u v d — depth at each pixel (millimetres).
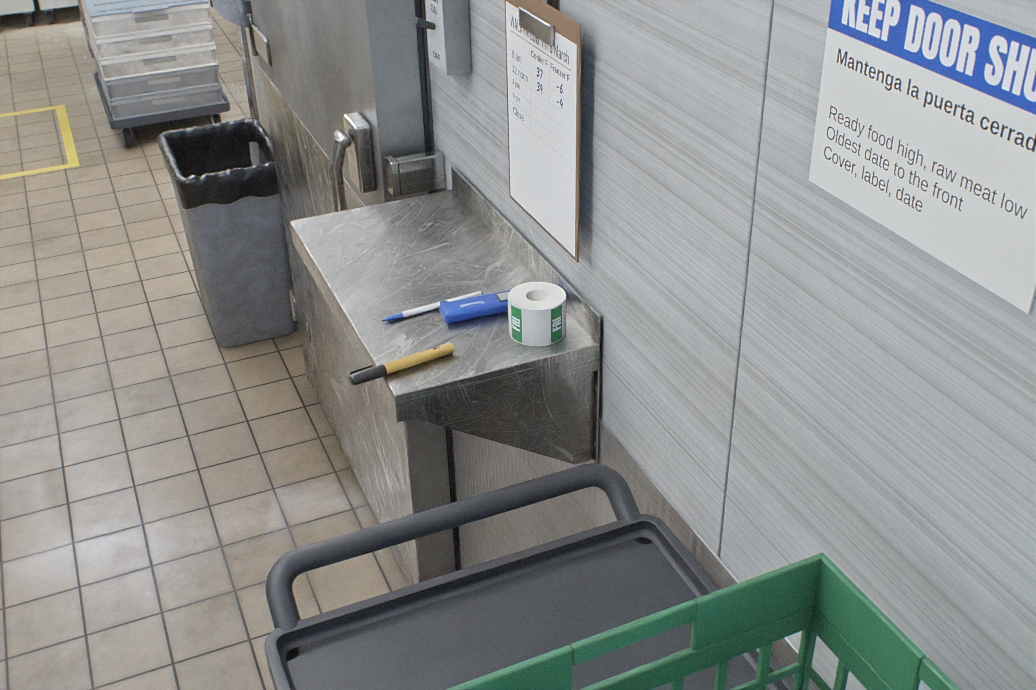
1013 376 759
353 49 1822
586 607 1188
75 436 2977
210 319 3397
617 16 1162
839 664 855
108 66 4484
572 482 1283
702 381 1175
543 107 1344
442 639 1155
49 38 6088
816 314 955
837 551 1011
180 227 4046
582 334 1409
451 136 1764
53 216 4151
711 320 1127
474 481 2105
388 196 1863
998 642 836
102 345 3367
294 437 2951
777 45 918
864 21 811
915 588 915
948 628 888
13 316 3527
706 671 1111
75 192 4332
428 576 2328
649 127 1154
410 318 1453
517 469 1837
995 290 753
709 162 1060
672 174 1132
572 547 1253
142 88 4577
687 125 1082
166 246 3919
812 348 973
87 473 2841
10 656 2326
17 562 2568
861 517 963
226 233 3138
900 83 791
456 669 1120
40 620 2411
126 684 2256
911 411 868
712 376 1152
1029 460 763
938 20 744
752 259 1029
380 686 1104
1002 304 753
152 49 4519
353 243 1639
